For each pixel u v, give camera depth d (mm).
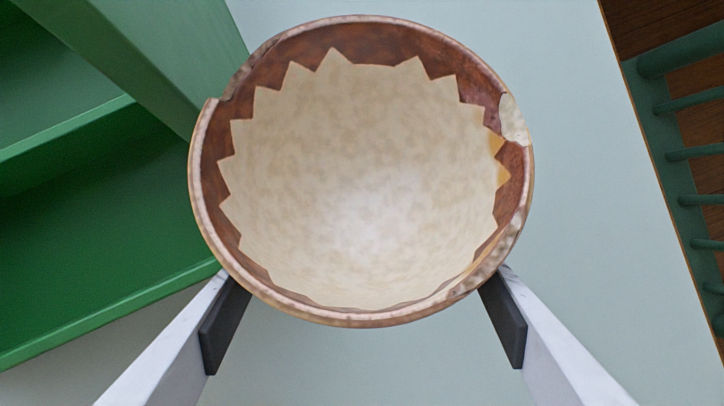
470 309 287
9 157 210
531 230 284
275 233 115
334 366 288
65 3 76
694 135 1033
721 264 1058
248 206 108
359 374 288
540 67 277
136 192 268
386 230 128
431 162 127
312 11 271
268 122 113
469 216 112
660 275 288
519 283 93
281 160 122
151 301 206
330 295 104
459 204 118
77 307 273
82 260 271
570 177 282
